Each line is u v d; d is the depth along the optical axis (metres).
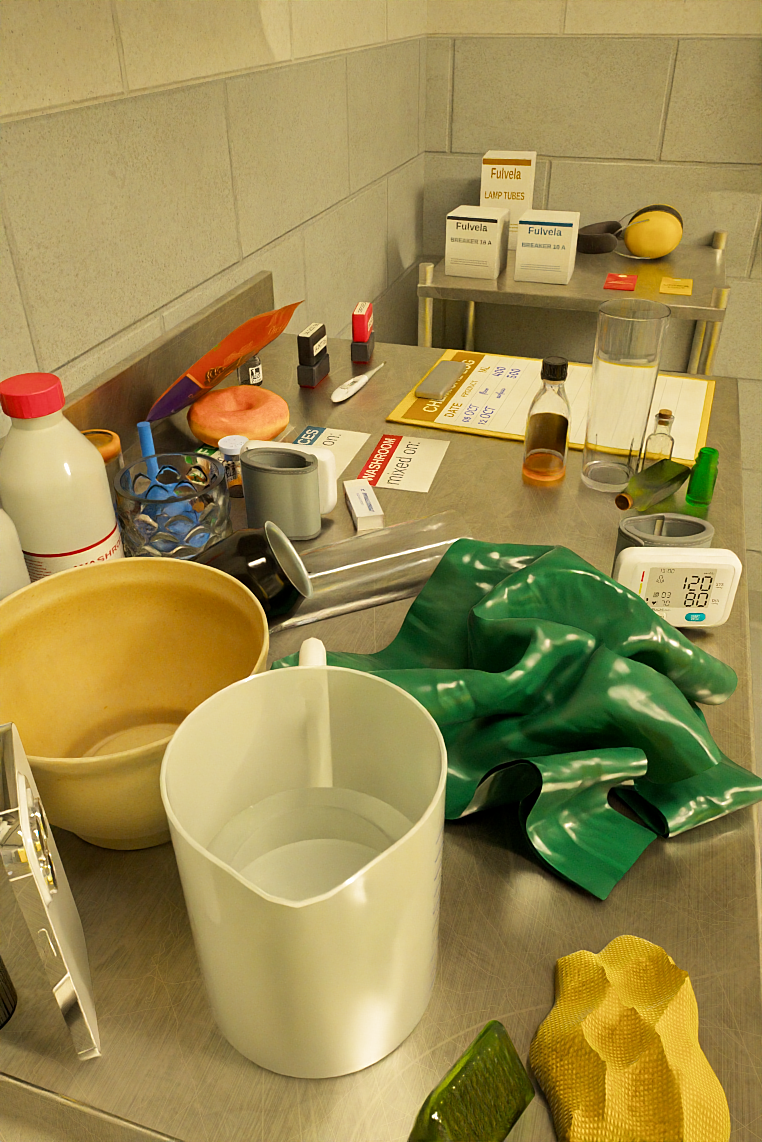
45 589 0.497
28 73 0.683
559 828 0.466
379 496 0.789
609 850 0.463
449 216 1.465
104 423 0.826
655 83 1.557
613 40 1.542
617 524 0.744
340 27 1.244
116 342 0.854
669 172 1.625
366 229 1.490
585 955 0.395
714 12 1.476
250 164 1.055
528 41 1.583
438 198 1.780
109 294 0.830
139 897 0.445
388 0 1.408
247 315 1.075
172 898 0.445
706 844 0.468
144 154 0.846
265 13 1.028
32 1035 0.387
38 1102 0.341
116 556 0.615
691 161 1.605
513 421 0.910
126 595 0.521
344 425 0.916
